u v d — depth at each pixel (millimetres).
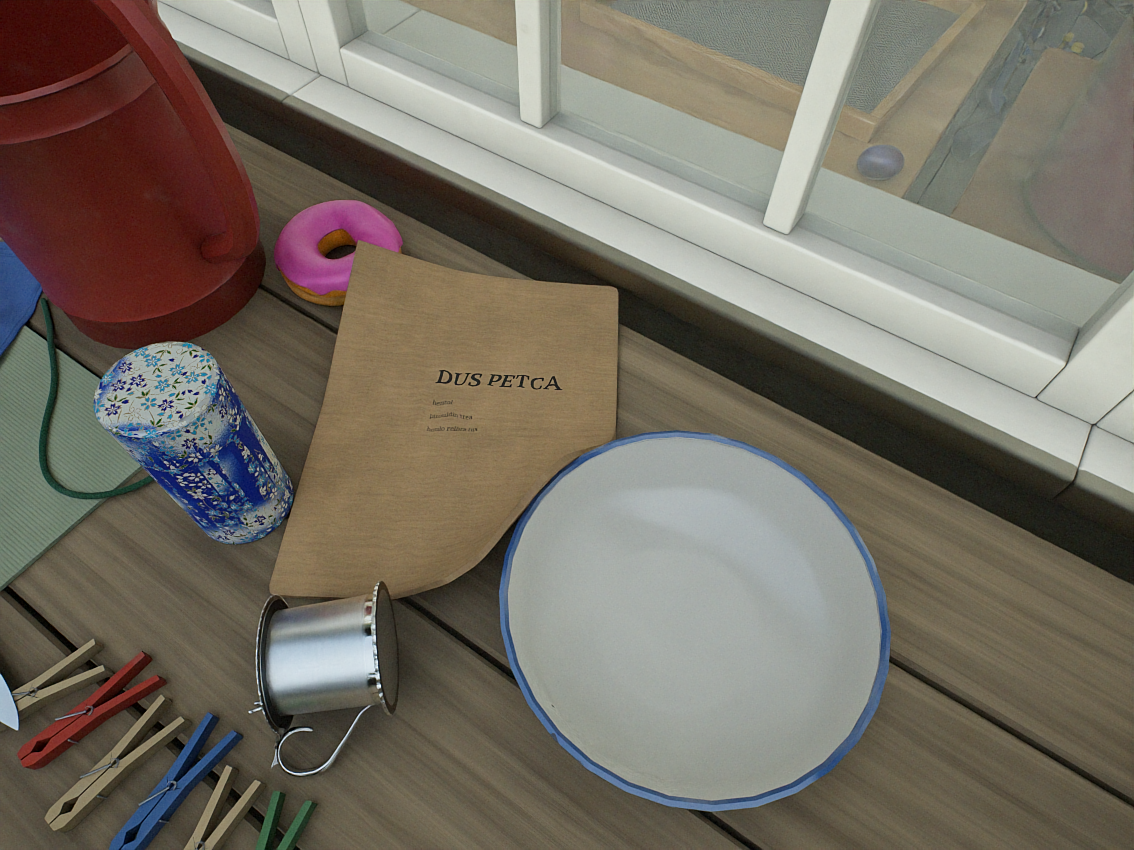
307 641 376
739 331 554
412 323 567
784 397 593
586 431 518
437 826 388
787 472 443
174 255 512
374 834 386
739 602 454
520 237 628
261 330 575
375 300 563
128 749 402
